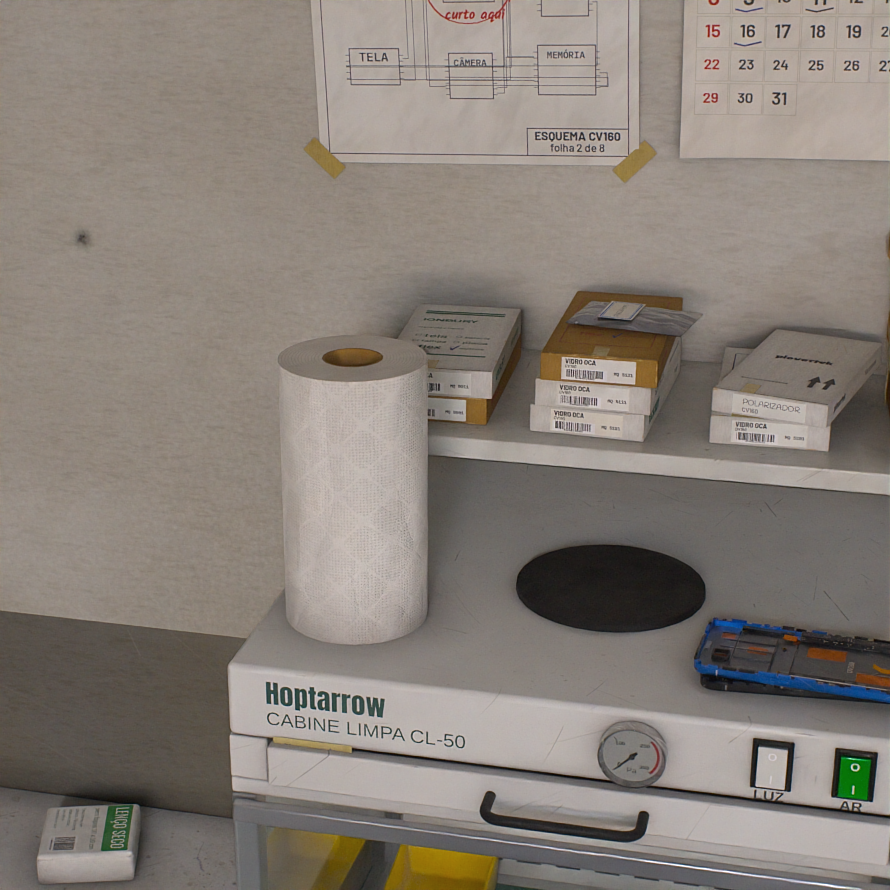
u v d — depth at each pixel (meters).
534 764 1.266
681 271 1.617
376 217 1.667
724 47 1.534
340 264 1.692
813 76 1.525
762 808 1.229
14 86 1.706
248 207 1.694
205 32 1.642
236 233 1.706
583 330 1.490
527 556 1.473
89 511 1.856
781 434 1.426
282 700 1.296
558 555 1.446
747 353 1.584
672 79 1.558
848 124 1.533
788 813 1.223
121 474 1.831
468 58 1.591
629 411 1.436
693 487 1.613
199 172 1.693
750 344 1.626
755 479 1.405
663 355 1.452
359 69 1.619
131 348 1.777
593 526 1.531
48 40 1.682
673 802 1.241
